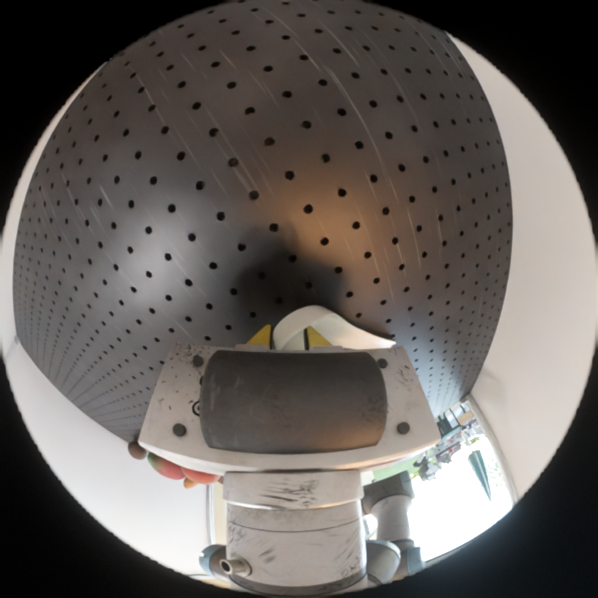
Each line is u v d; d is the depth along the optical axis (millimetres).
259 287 152
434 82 70
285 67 71
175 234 122
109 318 147
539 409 116
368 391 68
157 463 299
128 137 76
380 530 158
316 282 156
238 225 126
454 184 122
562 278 79
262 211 124
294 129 97
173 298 147
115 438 344
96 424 308
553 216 69
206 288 147
